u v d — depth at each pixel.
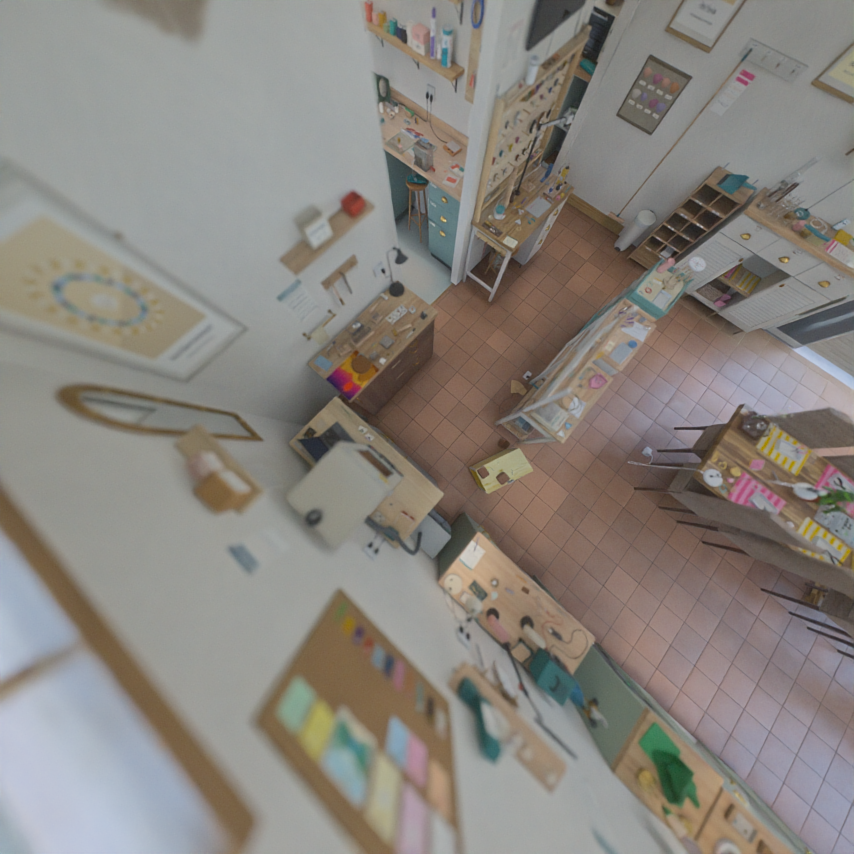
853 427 1.541
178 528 0.661
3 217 0.543
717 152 2.090
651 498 2.401
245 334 1.207
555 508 2.378
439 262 2.923
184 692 0.431
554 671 1.363
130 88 0.558
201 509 0.761
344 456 1.077
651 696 2.002
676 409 2.580
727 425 1.809
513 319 2.778
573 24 1.471
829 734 2.035
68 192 0.587
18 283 0.614
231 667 0.505
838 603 1.865
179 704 0.416
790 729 2.041
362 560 1.182
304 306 1.366
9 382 0.651
